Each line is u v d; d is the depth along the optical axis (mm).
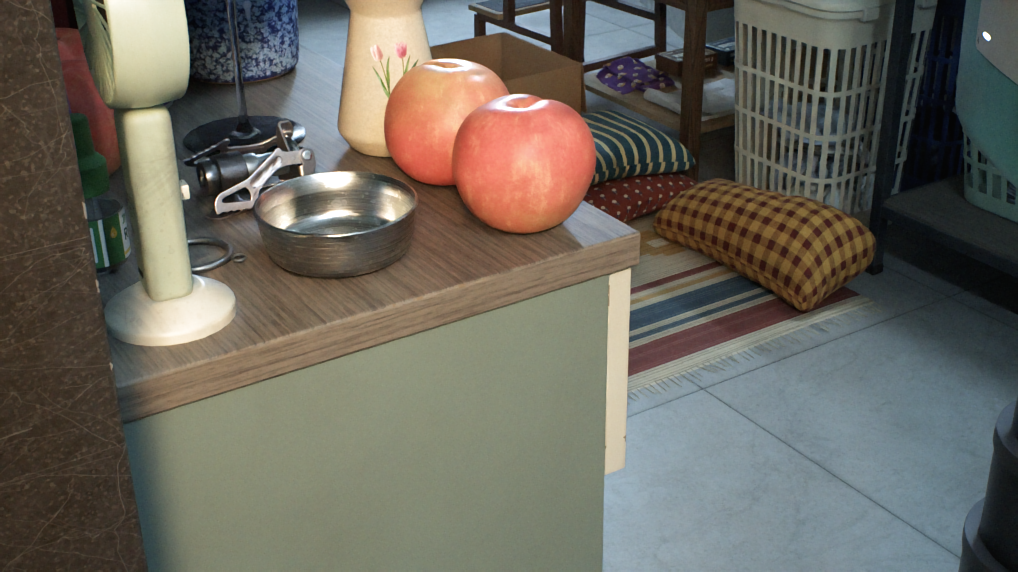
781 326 2458
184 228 679
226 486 707
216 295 703
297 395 709
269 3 1028
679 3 2912
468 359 764
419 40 884
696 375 2312
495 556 838
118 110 653
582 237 789
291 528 741
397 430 756
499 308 763
